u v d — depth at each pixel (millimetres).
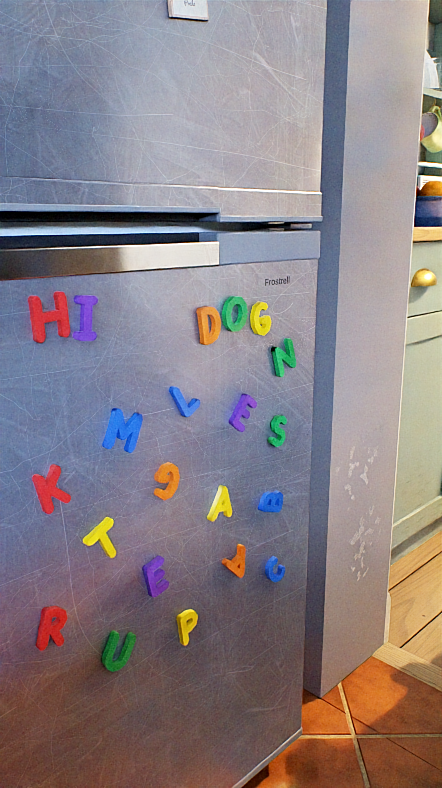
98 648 744
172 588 814
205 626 873
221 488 838
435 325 1621
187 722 881
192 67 696
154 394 738
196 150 720
